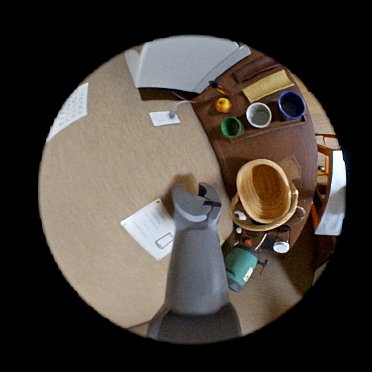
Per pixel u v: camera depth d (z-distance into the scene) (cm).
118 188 19.3
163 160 27.1
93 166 14.1
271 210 26.4
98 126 12.6
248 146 26.7
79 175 11.2
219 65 8.7
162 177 27.2
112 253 16.1
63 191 7.3
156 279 23.7
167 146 27.7
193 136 34.1
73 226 8.9
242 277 24.1
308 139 8.0
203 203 11.6
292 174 17.4
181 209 10.6
